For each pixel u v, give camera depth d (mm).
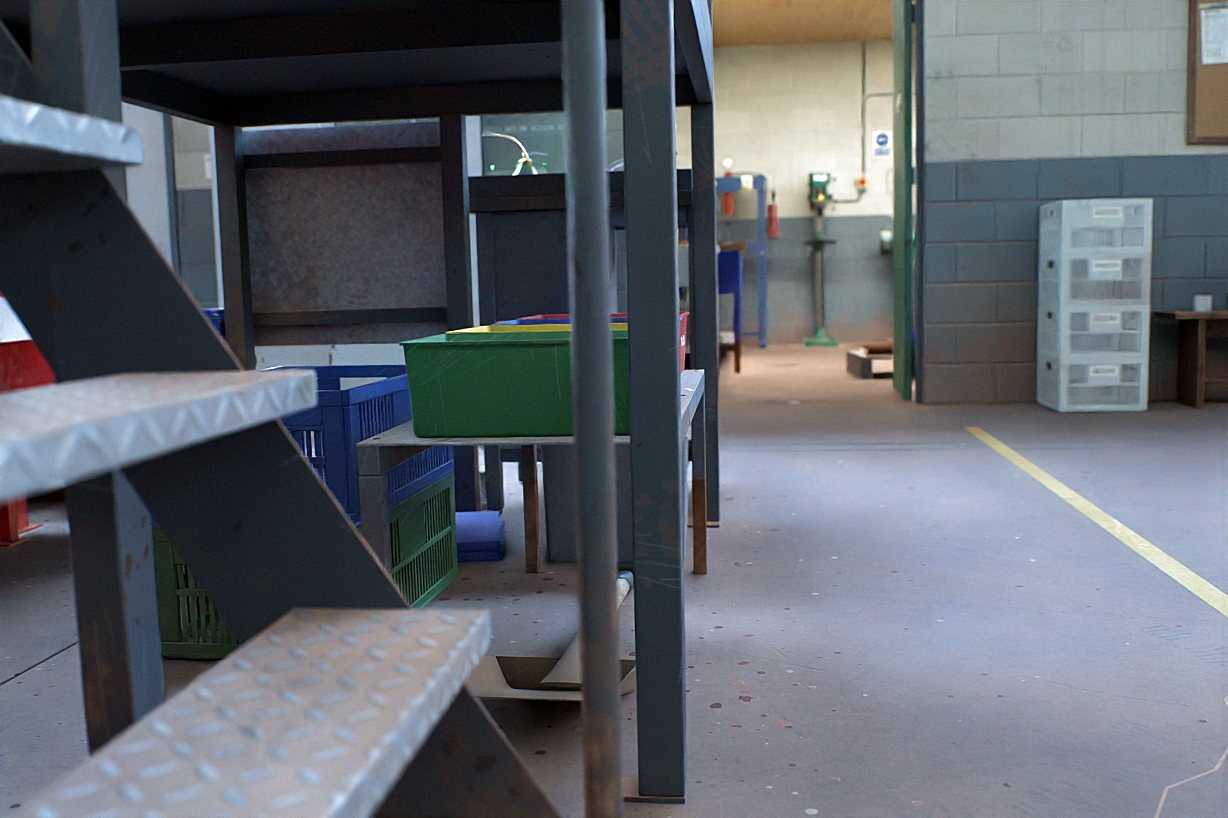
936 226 5736
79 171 954
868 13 9573
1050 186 5648
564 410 1542
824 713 1774
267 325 3290
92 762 661
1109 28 5526
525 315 3292
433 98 3115
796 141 10893
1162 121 5550
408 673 805
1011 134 5640
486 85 3094
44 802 609
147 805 604
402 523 2254
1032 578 2511
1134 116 5563
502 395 1546
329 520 965
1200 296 5449
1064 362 5316
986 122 5648
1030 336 5748
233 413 796
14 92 952
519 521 3254
